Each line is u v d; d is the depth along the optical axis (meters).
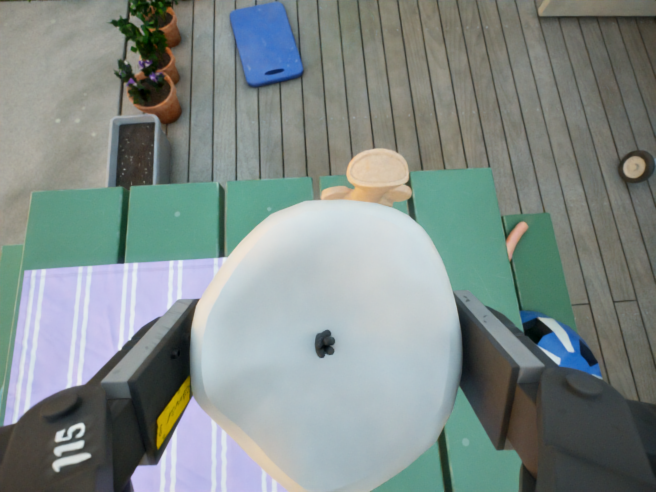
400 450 0.073
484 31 1.454
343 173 1.275
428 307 0.077
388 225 0.074
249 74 1.330
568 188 1.293
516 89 1.394
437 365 0.078
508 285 0.465
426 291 0.075
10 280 0.724
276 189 0.487
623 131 1.361
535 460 0.058
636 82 1.420
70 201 0.472
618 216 1.273
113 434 0.056
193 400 0.417
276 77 1.332
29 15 1.392
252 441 0.079
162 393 0.070
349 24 1.438
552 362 0.069
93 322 0.434
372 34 1.430
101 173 1.241
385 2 1.473
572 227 1.256
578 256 1.233
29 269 0.448
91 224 0.465
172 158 1.265
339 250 0.076
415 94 1.368
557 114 1.369
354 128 1.322
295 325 0.082
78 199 0.473
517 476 0.410
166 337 0.074
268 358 0.079
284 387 0.079
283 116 1.324
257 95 1.343
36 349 0.424
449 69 1.410
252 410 0.079
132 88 1.097
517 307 0.459
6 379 0.416
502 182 1.290
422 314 0.077
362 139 1.312
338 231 0.075
